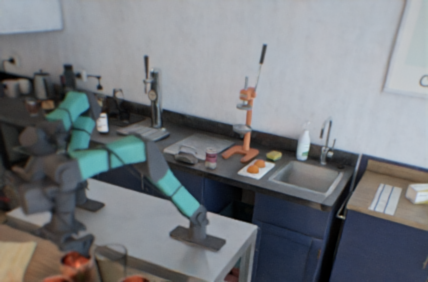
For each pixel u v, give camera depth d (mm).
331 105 2485
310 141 2646
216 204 2659
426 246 2096
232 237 1481
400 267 2212
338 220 2608
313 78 2454
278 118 2661
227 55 2604
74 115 1413
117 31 2844
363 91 2373
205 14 2539
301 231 2269
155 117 2766
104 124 2607
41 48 3184
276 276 2500
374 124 2434
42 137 1258
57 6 2909
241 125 2448
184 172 2409
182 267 1303
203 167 2361
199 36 2620
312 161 2607
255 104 2681
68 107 1382
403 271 2216
